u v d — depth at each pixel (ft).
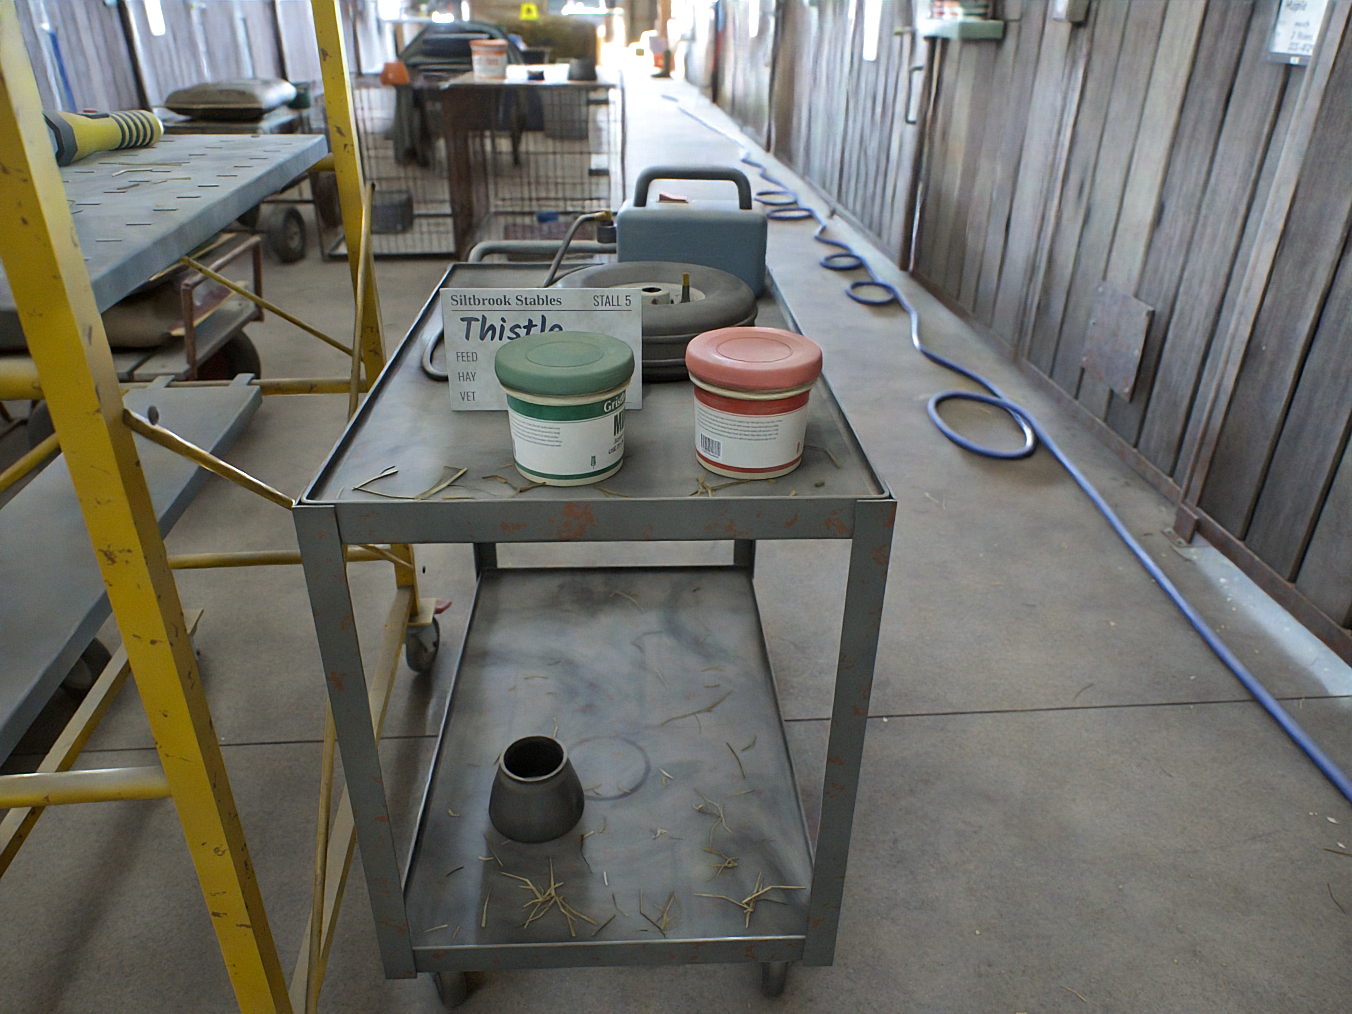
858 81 16.153
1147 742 5.377
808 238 16.448
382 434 3.105
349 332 11.668
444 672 5.864
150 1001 3.940
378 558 5.370
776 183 21.027
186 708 2.290
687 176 4.255
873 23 15.081
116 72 21.762
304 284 13.547
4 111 1.660
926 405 9.779
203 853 2.512
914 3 13.253
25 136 1.694
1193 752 5.310
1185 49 7.587
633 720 4.634
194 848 2.501
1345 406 5.808
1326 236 5.921
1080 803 4.964
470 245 15.155
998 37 10.822
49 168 1.768
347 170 4.387
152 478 3.843
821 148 19.628
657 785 4.255
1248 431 6.677
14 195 1.724
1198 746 5.353
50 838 4.689
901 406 9.748
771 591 6.698
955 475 8.354
